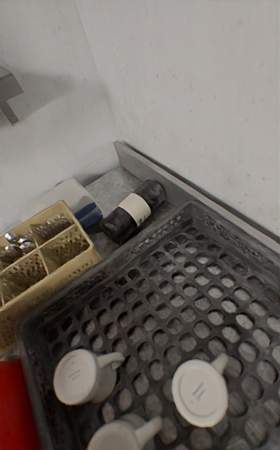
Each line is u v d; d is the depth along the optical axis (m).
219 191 0.511
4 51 0.517
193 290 0.487
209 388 0.293
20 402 0.355
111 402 0.382
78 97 0.667
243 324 0.423
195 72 0.367
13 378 0.377
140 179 0.771
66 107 0.665
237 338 0.411
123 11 0.422
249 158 0.381
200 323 0.442
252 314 0.416
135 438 0.282
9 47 0.518
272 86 0.281
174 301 0.482
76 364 0.350
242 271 0.487
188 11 0.315
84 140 0.759
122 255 0.499
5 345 0.475
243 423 0.328
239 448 0.324
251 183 0.412
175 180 0.578
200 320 0.431
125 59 0.508
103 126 0.768
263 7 0.240
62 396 0.325
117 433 0.285
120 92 0.619
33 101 0.608
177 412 0.365
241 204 0.472
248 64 0.290
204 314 0.436
